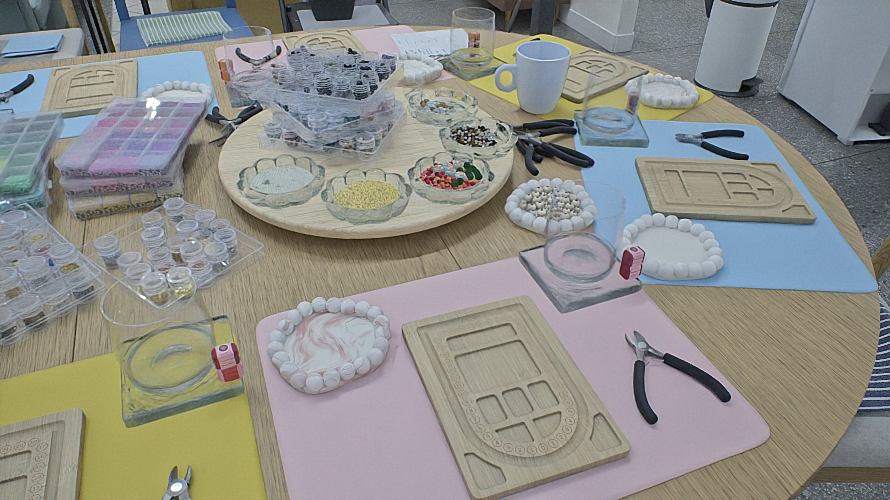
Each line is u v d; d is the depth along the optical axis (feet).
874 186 7.487
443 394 1.826
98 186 2.549
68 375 1.908
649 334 2.072
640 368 1.913
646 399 1.824
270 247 2.420
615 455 1.677
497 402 1.817
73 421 1.738
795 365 1.978
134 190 2.654
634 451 1.721
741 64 9.192
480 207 2.652
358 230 2.320
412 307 2.161
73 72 3.625
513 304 2.132
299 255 2.384
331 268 2.325
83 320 2.098
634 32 11.614
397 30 4.339
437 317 2.076
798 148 8.201
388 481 1.641
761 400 1.868
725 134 3.154
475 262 2.363
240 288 2.233
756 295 2.235
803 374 1.949
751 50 9.075
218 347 1.791
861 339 2.070
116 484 1.626
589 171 2.886
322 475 1.653
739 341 2.057
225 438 1.739
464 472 1.628
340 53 3.930
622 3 10.315
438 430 1.767
